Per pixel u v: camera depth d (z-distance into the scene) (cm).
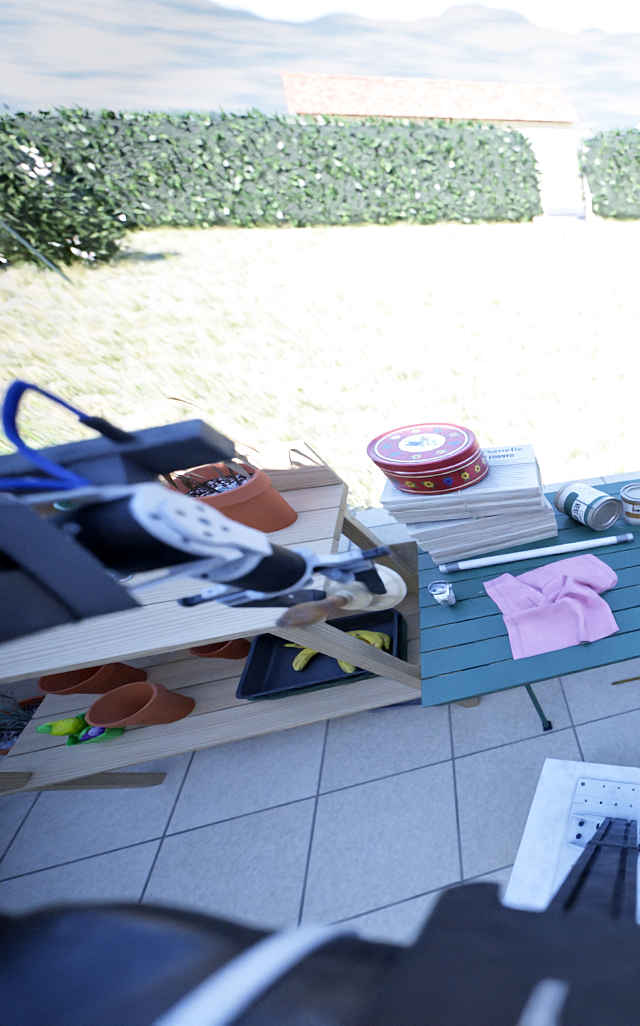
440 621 72.6
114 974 10.8
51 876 98.1
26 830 104.8
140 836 104.1
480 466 70.0
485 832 105.4
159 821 106.4
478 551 83.7
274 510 68.8
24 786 87.5
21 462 22.3
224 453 25.1
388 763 117.2
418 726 124.9
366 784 113.2
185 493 64.2
